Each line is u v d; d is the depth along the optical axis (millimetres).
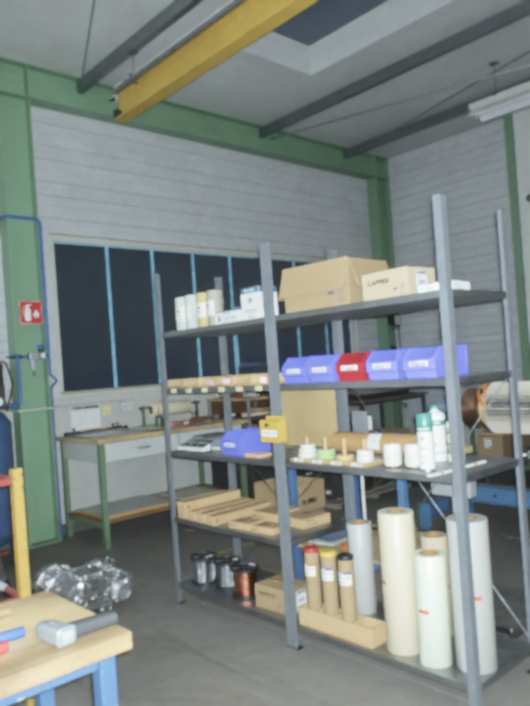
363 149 8378
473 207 8249
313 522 3476
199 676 2970
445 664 2638
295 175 8174
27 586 2633
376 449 3173
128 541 5489
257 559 4713
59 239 6051
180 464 6768
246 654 3163
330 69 6253
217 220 7293
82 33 5284
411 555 2781
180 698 2781
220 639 3361
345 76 6430
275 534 3357
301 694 2743
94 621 1509
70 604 1719
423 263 8815
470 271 8303
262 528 3399
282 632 3402
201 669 3038
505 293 2776
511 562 4248
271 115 7295
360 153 8483
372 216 9054
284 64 6107
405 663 2700
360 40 5887
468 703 2580
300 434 3865
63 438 5685
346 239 8770
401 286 2683
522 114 7697
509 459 2786
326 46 6188
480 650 2559
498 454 6448
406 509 2862
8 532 4899
